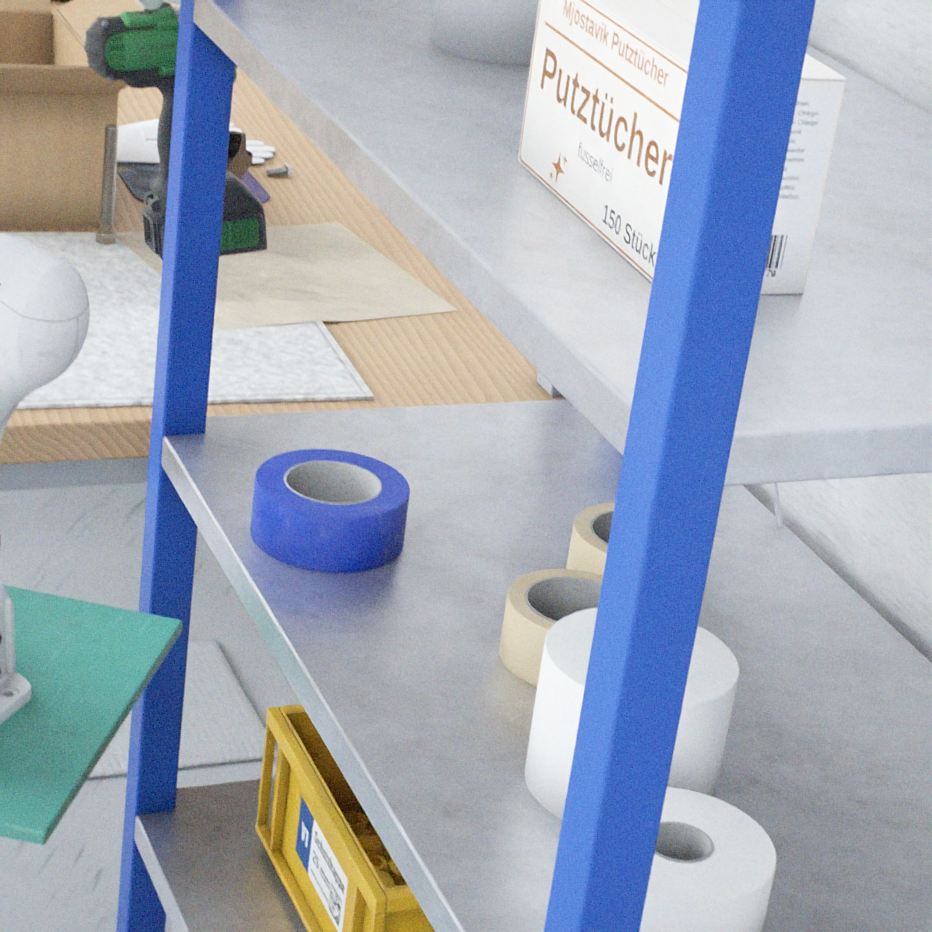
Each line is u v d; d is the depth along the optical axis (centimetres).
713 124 102.4
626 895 120.9
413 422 205.2
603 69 133.7
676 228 106.2
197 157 185.7
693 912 132.2
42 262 160.0
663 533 111.0
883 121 167.9
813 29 192.4
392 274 254.2
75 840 268.2
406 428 203.8
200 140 185.1
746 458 111.0
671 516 110.7
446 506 190.1
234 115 303.3
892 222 145.1
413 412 207.3
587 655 148.5
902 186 152.9
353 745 154.2
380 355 232.1
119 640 188.0
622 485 112.9
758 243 105.5
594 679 117.1
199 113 184.0
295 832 202.8
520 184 142.5
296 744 200.0
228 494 187.0
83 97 249.7
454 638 169.6
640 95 129.0
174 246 188.8
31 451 207.2
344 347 232.8
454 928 137.7
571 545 178.8
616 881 120.1
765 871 135.6
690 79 104.1
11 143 248.8
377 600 173.5
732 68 100.8
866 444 113.5
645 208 128.9
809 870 147.3
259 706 301.0
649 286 128.0
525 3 167.3
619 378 114.8
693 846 139.4
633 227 130.5
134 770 211.6
